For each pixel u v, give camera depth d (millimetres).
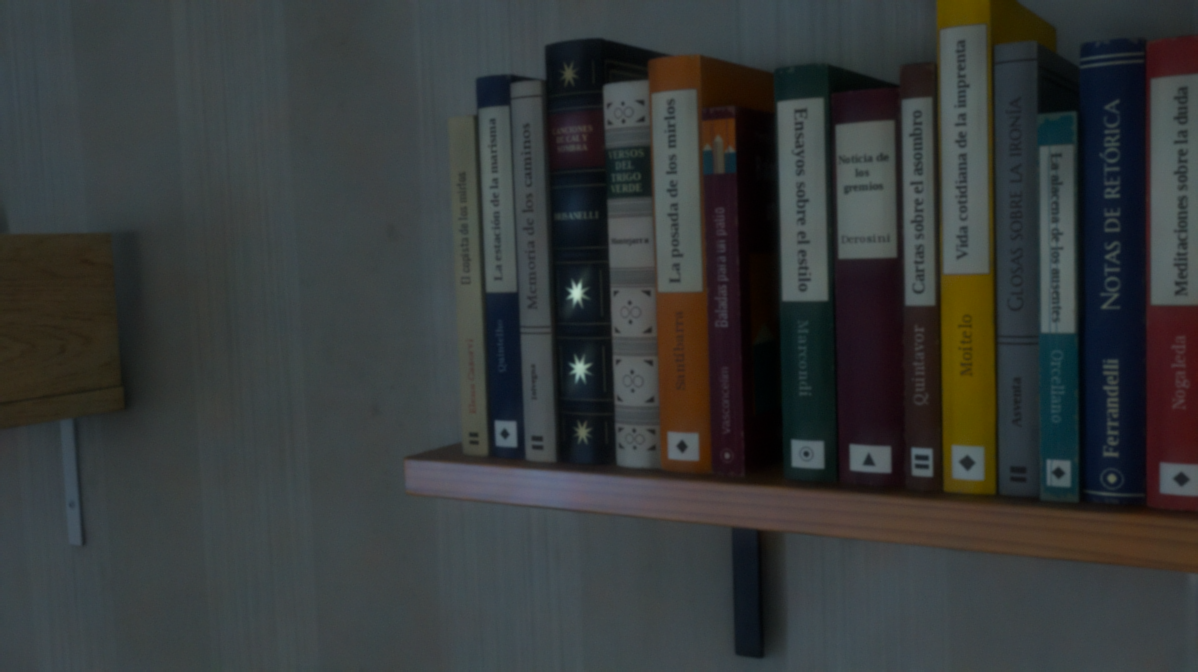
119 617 1155
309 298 994
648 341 610
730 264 581
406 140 928
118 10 1083
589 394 629
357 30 943
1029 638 718
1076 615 704
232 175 1027
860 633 773
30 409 1024
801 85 554
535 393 643
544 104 632
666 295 598
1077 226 499
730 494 575
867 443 553
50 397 1041
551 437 643
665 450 608
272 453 1031
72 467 1166
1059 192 500
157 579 1122
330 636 1014
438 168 914
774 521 564
